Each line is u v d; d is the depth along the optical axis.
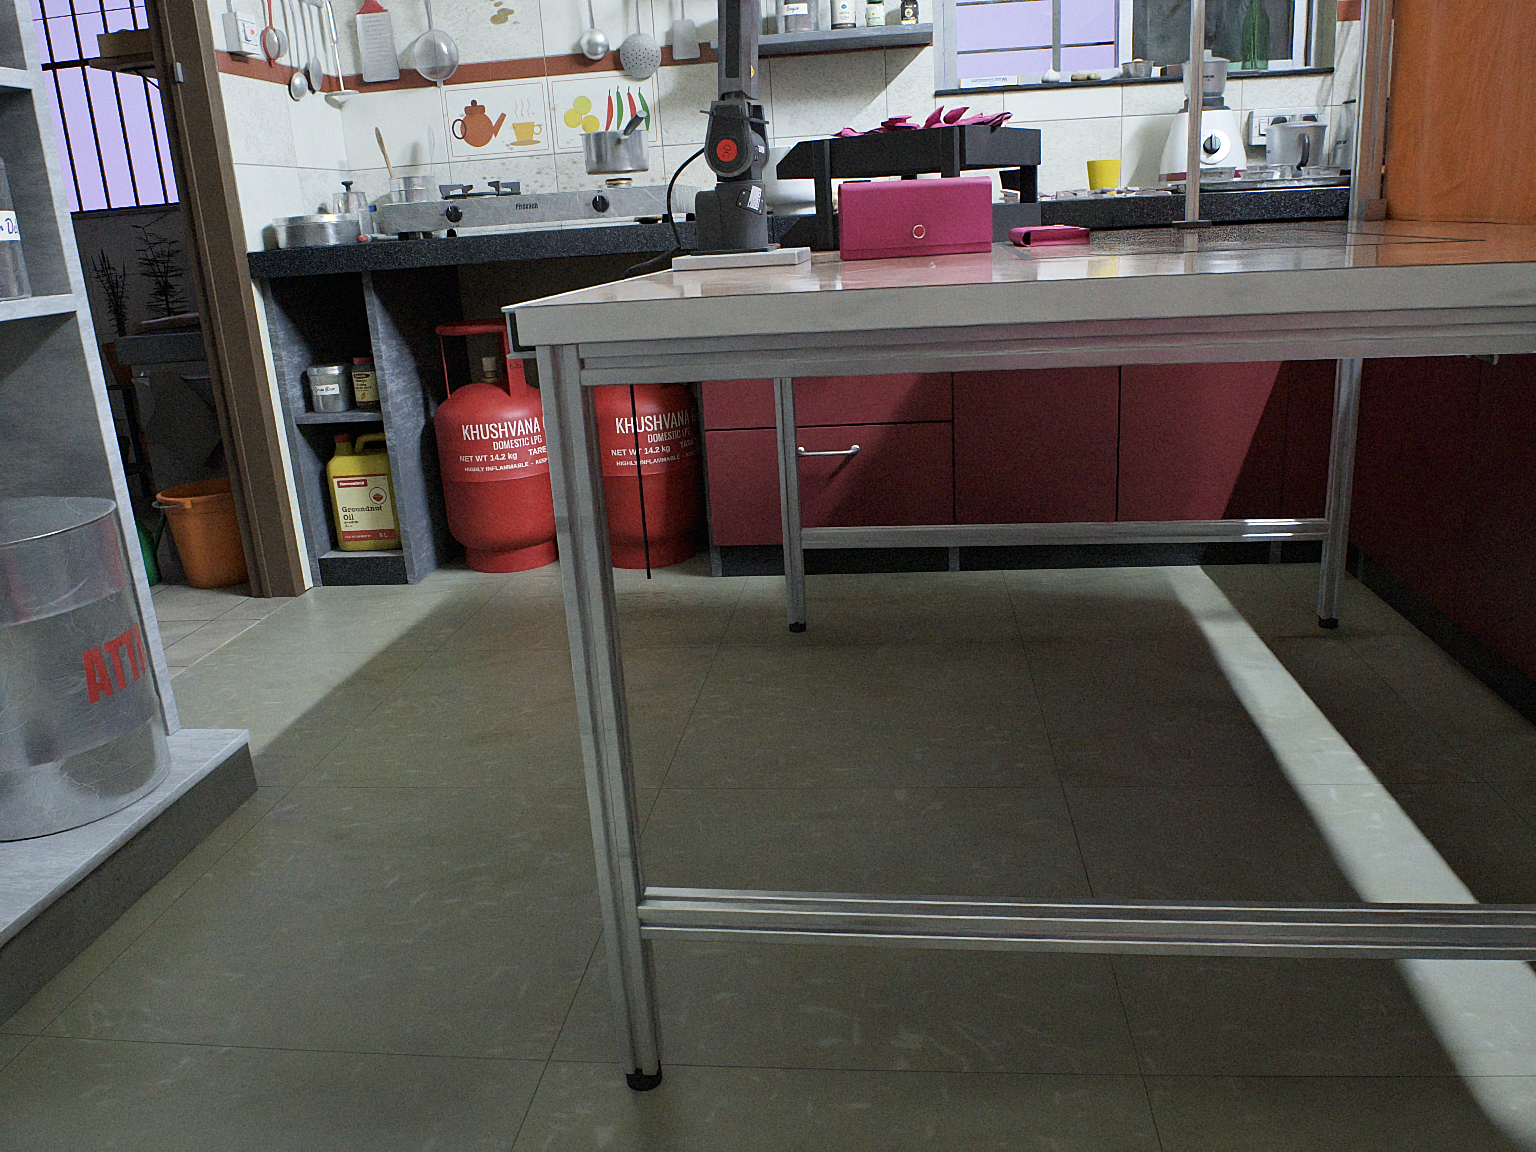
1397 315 0.842
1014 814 1.645
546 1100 1.151
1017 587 2.618
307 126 2.950
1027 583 2.641
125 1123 1.142
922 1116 1.101
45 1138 1.125
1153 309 0.856
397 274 2.842
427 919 1.474
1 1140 1.124
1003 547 2.731
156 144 3.903
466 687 2.233
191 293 3.984
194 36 2.490
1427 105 1.824
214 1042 1.259
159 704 1.793
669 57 3.001
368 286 2.707
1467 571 1.970
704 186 3.089
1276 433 2.562
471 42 3.042
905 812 1.670
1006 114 1.810
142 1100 1.174
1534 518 1.747
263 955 1.414
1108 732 1.879
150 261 3.966
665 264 3.169
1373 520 2.376
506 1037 1.246
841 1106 1.120
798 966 1.339
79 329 1.623
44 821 1.502
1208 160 2.665
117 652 1.552
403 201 3.051
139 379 3.066
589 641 1.023
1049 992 1.266
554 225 3.162
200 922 1.492
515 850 1.630
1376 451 2.351
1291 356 0.861
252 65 2.693
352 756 1.960
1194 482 2.615
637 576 2.875
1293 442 2.564
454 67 3.049
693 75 3.008
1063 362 0.887
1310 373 2.516
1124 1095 1.109
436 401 3.069
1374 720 1.856
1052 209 2.456
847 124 3.003
